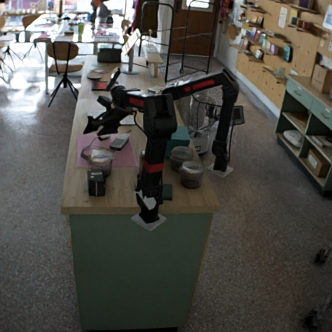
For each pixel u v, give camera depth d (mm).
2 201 2711
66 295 2031
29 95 4671
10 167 3139
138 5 6825
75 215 1354
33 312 1878
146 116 1076
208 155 3713
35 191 2881
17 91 4770
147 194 1223
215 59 7300
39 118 4078
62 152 3467
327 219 2945
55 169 3197
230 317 2016
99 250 1462
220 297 2149
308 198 3203
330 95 3361
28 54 6378
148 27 7096
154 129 1074
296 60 4204
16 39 4211
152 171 1172
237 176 3416
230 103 1467
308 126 3498
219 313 2038
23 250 2297
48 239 2426
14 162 3219
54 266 2219
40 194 2855
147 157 1154
